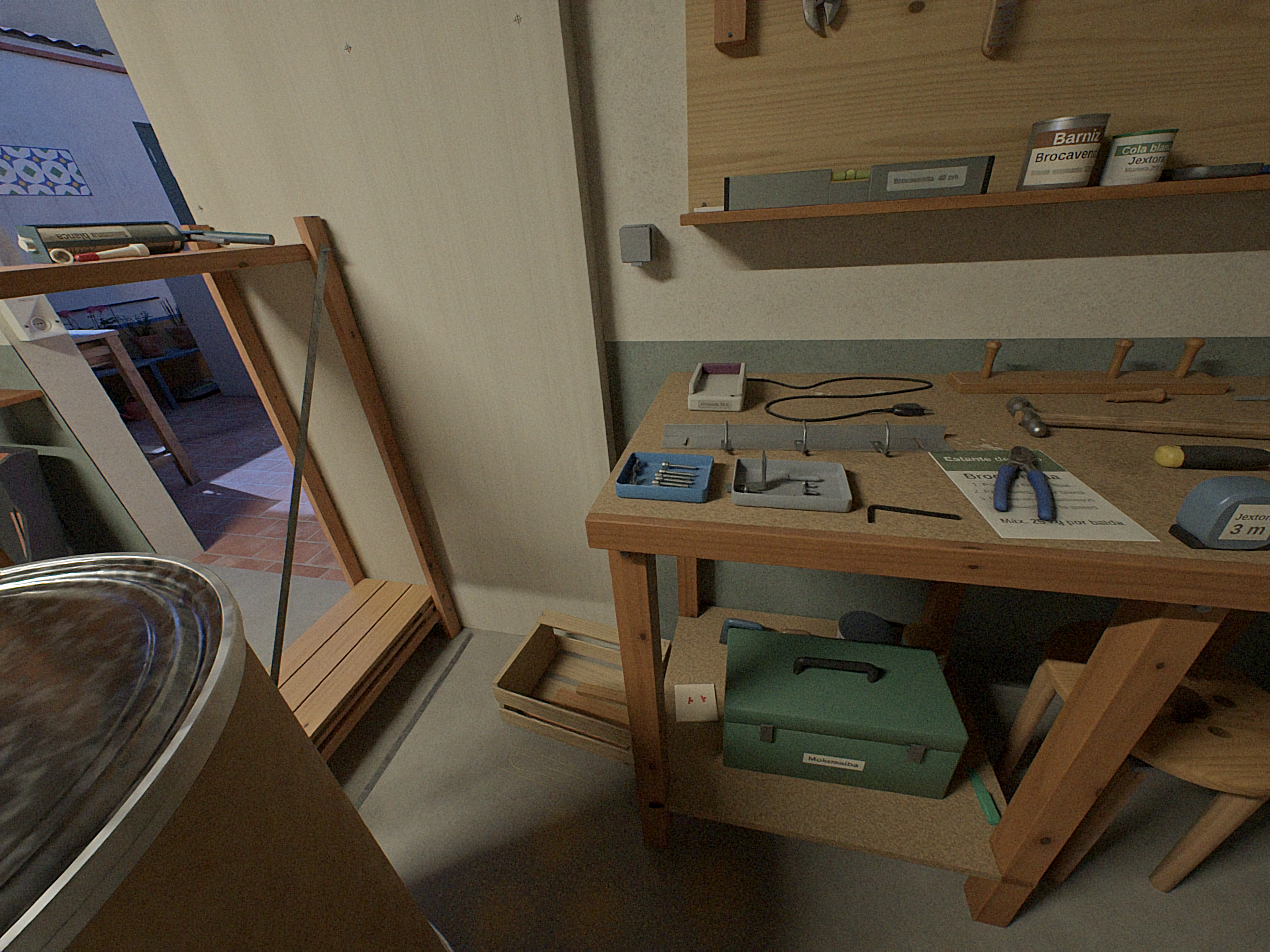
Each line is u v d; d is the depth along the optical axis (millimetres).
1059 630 938
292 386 1293
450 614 1568
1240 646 1117
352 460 1376
